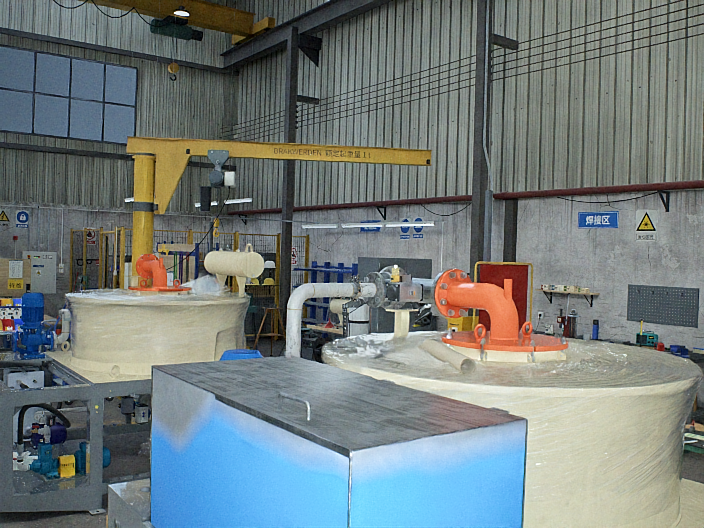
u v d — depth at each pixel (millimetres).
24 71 14619
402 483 1530
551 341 2794
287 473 1647
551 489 2176
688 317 8039
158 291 5591
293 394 1972
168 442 2255
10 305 7787
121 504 2580
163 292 5601
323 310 14030
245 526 1817
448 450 1610
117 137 15861
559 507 2178
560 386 2158
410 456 1541
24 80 14627
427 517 1578
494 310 2838
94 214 15565
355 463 1450
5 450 4397
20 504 4459
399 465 1523
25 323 5732
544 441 2173
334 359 2585
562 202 9539
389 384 2169
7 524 4446
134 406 5863
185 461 2140
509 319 2812
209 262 6320
